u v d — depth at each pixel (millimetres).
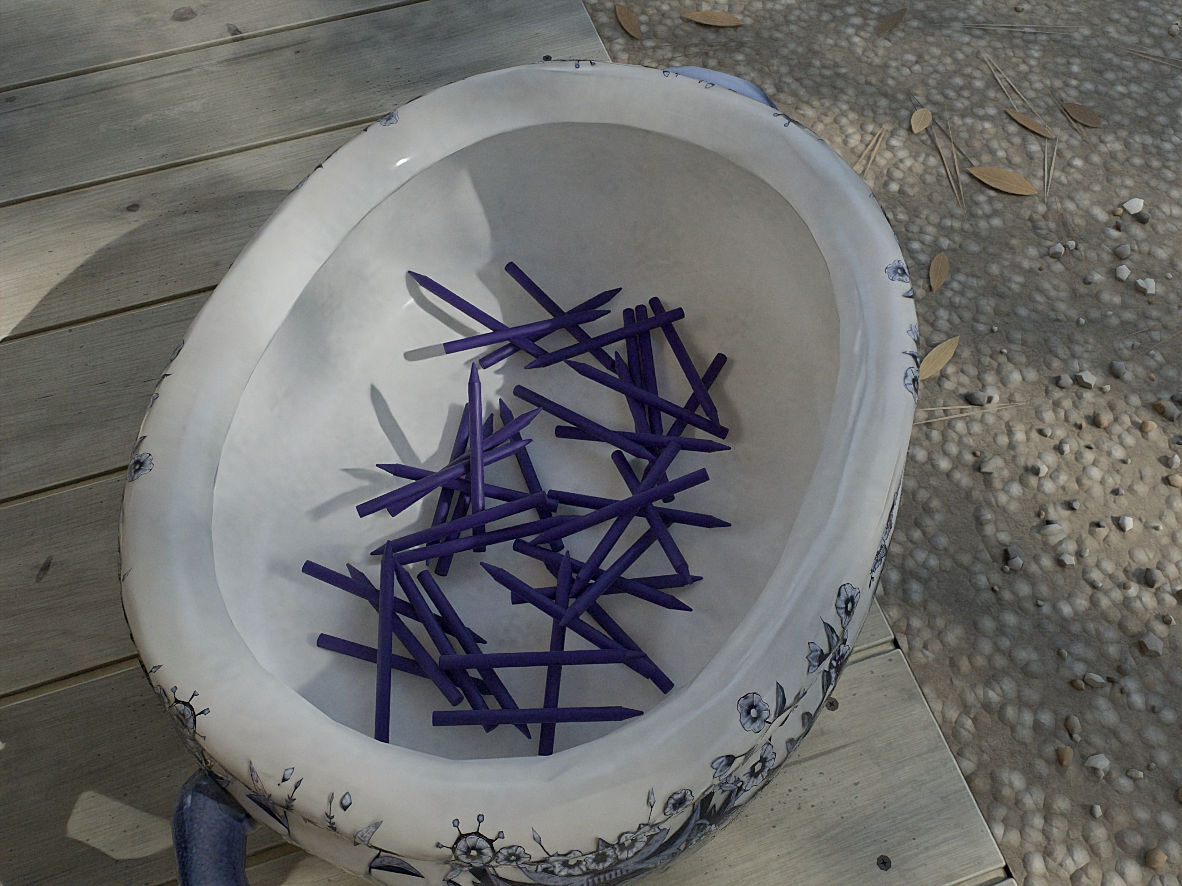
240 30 900
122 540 452
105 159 824
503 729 564
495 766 412
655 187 695
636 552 589
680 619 595
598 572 585
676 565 565
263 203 800
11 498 675
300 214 543
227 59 882
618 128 655
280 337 617
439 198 678
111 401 709
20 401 710
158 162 822
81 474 681
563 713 546
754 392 670
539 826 388
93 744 592
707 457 648
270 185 809
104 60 882
